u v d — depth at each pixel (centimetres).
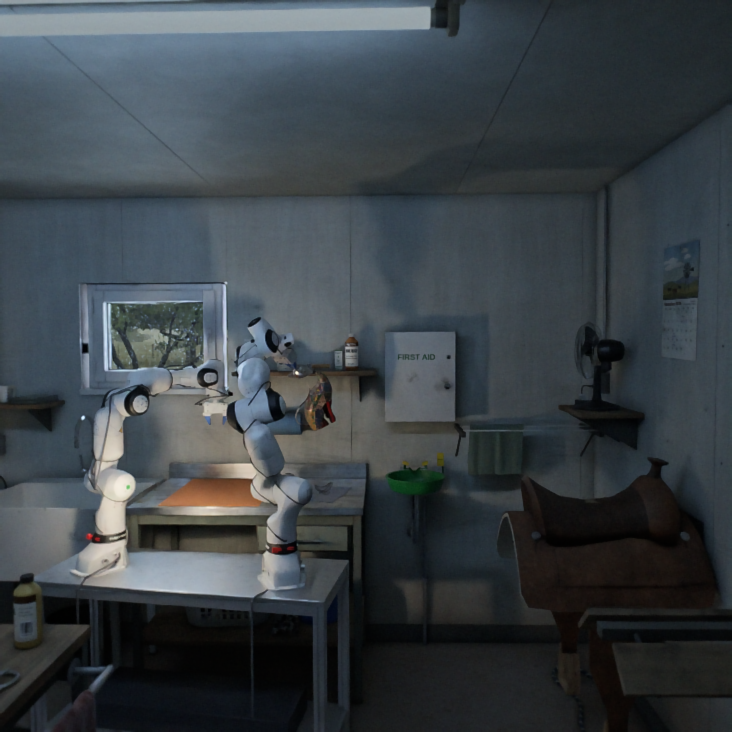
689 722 233.1
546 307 334.9
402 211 334.7
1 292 341.9
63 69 176.4
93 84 186.9
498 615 342.5
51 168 278.6
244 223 337.0
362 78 183.5
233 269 338.2
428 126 225.6
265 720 232.8
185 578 240.7
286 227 336.6
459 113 212.6
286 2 141.8
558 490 338.8
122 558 252.2
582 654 330.0
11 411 344.5
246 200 336.5
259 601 222.8
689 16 148.8
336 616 307.6
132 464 344.0
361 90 192.4
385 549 342.5
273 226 336.7
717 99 201.2
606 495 318.8
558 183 310.4
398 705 285.1
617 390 303.3
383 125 224.3
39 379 343.4
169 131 229.6
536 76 182.7
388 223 335.1
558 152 258.2
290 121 219.7
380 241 335.6
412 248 335.4
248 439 224.8
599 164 276.5
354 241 336.0
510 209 333.2
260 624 304.3
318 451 341.2
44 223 339.7
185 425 342.4
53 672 163.8
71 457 344.7
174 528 339.9
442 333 321.7
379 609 344.0
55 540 283.7
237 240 337.5
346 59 170.9
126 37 157.9
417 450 339.8
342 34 156.8
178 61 171.7
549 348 335.8
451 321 336.5
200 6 143.3
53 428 344.3
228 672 313.9
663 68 177.7
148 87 189.3
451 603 342.8
